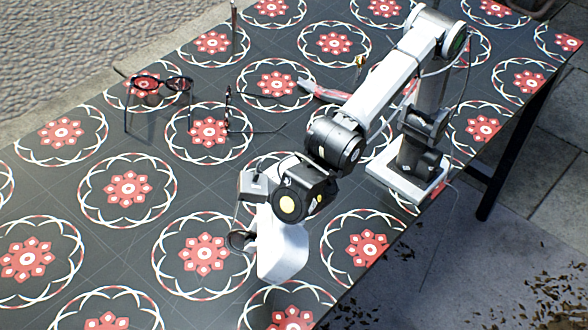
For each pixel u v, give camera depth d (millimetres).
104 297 1104
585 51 2964
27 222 1202
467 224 2243
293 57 1583
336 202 1274
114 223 1210
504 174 2054
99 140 1354
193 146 1358
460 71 1580
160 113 1421
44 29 2871
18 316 1074
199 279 1137
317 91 1471
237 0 2246
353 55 1601
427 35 946
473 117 1468
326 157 858
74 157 1318
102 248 1171
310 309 1109
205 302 1107
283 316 1097
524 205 2318
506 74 1580
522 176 2414
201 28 2123
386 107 906
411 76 929
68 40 2829
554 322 2001
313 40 1635
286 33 1648
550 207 2319
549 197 2351
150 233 1199
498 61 1614
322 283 1145
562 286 2092
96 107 1422
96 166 1305
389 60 926
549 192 2375
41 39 2822
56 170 1292
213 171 1313
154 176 1295
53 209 1226
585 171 2450
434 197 1300
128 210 1233
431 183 1296
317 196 853
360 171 1335
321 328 1940
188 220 1224
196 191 1274
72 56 2757
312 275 1155
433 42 943
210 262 1163
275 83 1512
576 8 3201
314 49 1609
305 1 1752
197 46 1591
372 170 1316
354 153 856
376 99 888
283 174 833
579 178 2423
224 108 1443
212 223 1222
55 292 1107
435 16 968
